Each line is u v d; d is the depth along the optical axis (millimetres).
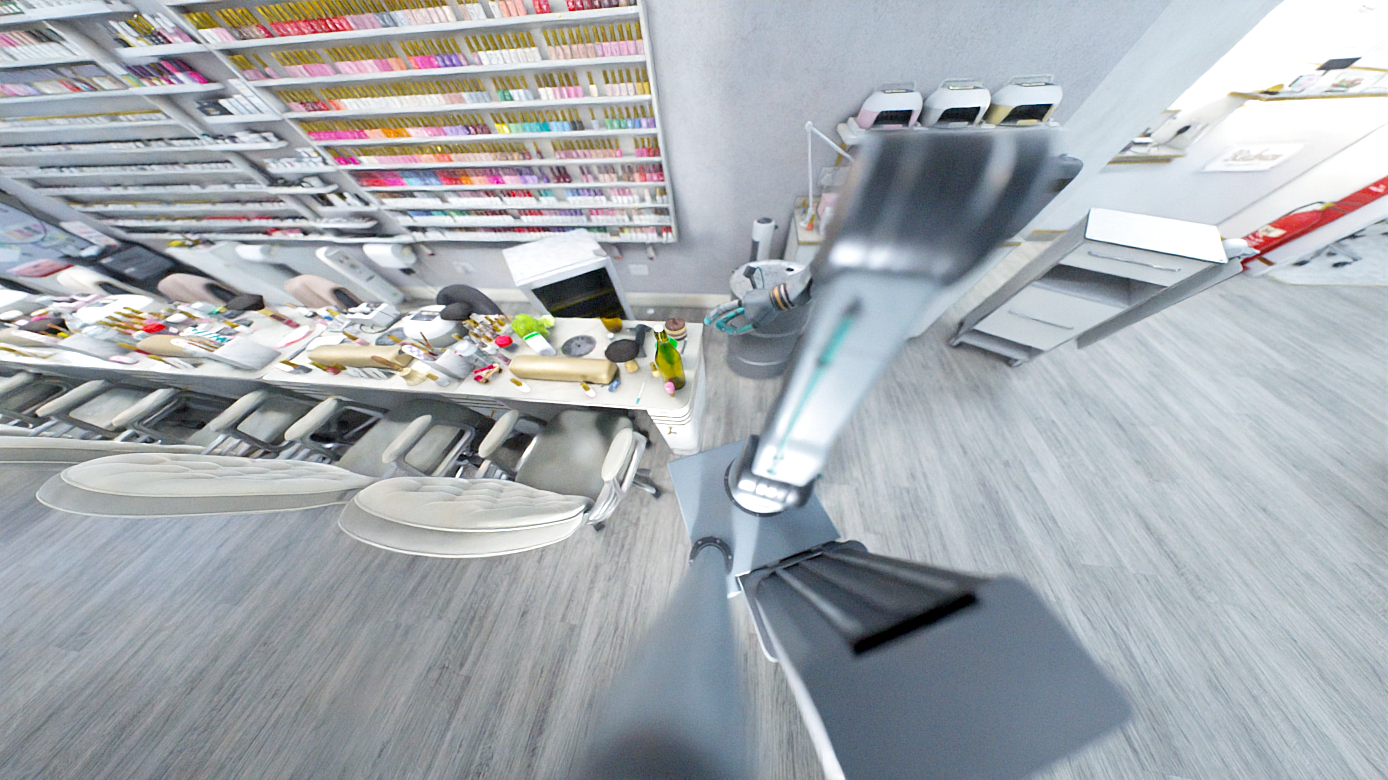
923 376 1817
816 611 268
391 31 1076
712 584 203
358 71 1202
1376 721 906
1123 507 1309
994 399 1689
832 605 269
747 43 1051
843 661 192
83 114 1462
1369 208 1837
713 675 85
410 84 1223
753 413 1714
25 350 1207
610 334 1091
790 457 314
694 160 1411
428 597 1234
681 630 111
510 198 1636
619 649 1100
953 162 134
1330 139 1897
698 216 1670
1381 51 1842
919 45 1013
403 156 1492
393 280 2481
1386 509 1253
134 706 1072
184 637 1192
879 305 185
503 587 1242
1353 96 1661
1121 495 1340
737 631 1115
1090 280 1429
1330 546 1183
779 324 1349
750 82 1143
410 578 1281
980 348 1936
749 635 1106
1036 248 2641
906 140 140
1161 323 1991
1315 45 2061
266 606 1244
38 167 1771
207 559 1372
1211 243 1134
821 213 1443
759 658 1066
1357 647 1006
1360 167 1875
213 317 1310
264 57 1226
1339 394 1597
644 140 1355
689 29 1035
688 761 54
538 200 1680
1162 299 1291
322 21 1080
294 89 1318
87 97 1437
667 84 1173
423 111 1342
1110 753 894
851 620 218
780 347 1542
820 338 214
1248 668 988
